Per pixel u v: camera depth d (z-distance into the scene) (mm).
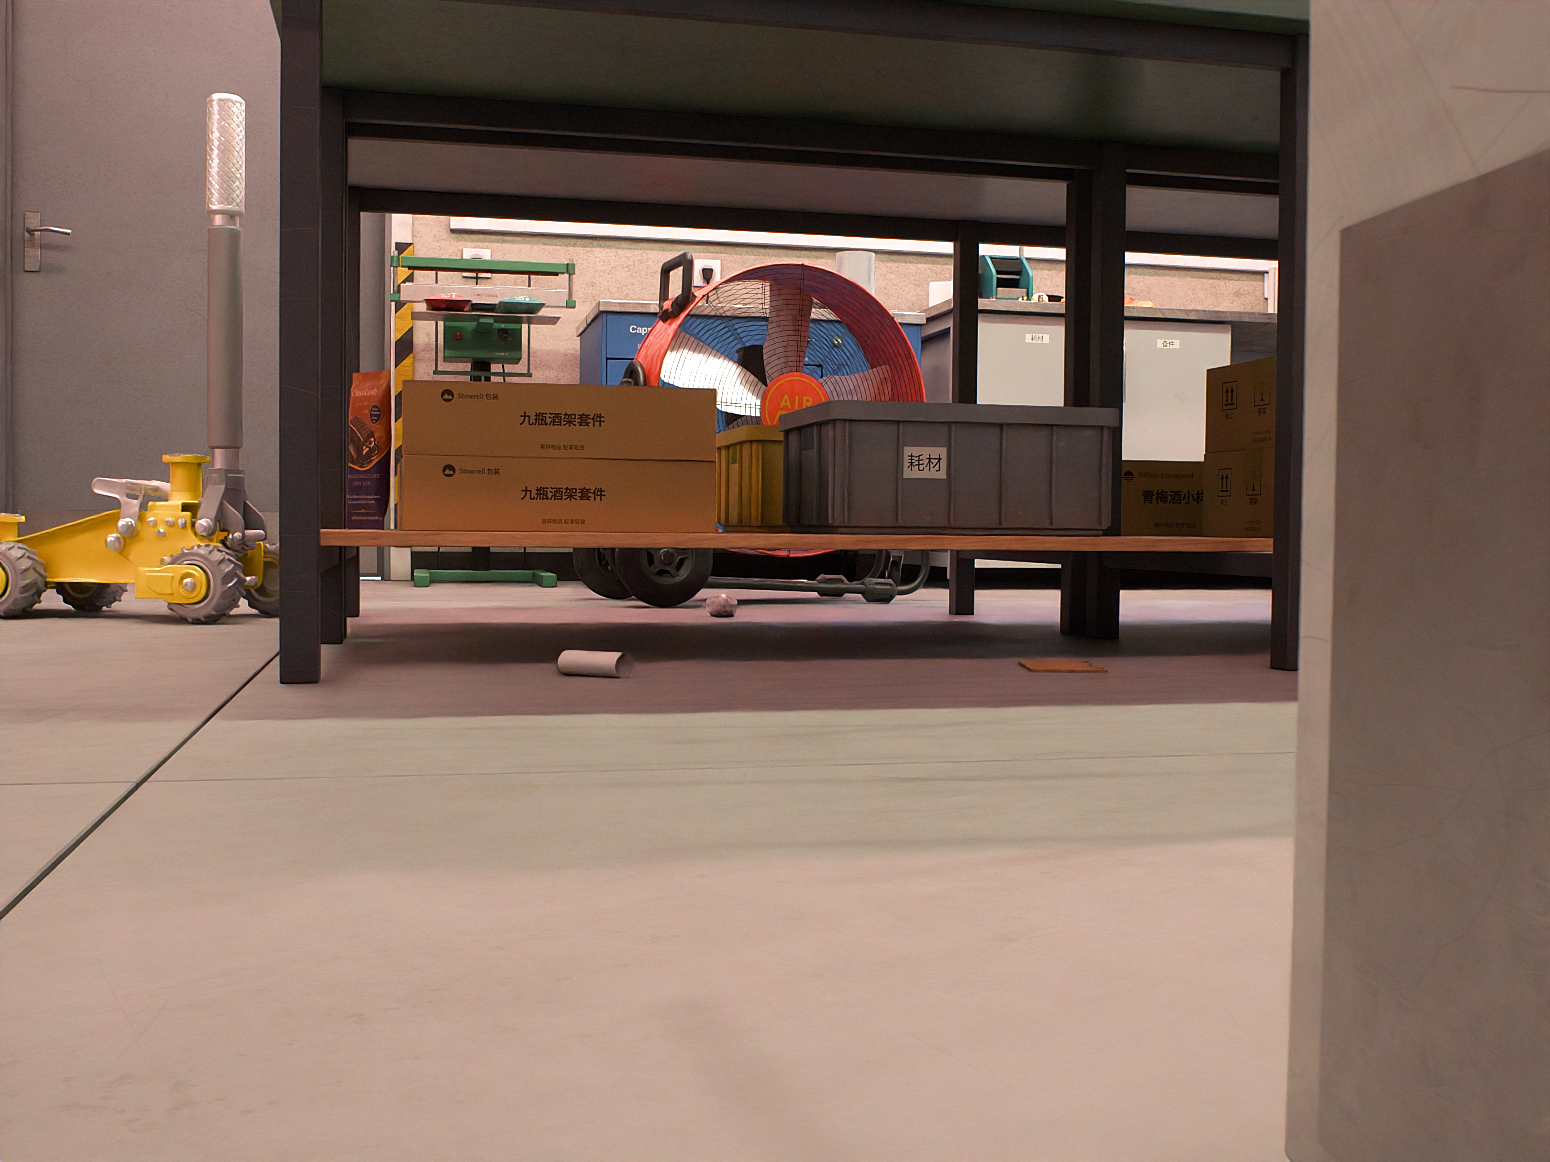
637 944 618
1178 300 5096
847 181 2665
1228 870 761
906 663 1922
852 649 2137
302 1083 459
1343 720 360
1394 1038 336
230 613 2837
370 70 2029
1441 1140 316
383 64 2002
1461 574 311
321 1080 461
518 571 4474
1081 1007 540
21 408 4410
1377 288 345
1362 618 352
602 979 569
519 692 1546
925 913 672
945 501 1989
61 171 4409
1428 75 325
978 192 2740
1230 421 2304
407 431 1828
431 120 2146
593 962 591
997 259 4443
